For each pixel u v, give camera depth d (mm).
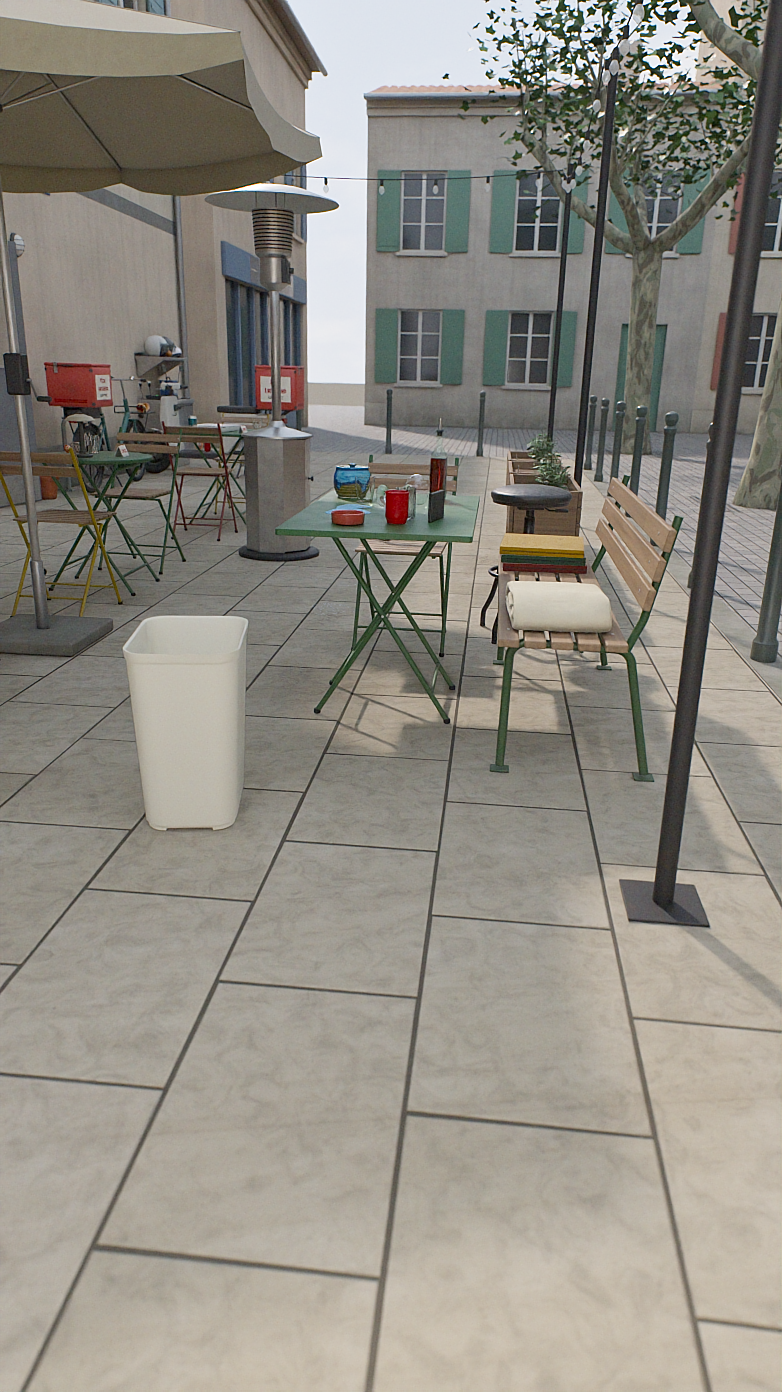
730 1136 1547
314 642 4294
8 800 2674
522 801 2734
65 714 3335
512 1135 1535
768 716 3476
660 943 2062
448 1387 1160
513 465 6407
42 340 8843
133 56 2766
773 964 1999
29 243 8525
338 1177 1448
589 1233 1366
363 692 3638
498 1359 1193
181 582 5445
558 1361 1192
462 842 2485
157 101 3983
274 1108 1579
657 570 2588
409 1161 1482
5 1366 1174
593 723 3365
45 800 2673
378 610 3226
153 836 2482
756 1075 1683
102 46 2732
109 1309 1244
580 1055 1718
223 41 2822
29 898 2183
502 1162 1483
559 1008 1843
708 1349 1213
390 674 3864
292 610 4863
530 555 3635
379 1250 1331
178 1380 1161
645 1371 1183
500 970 1956
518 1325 1235
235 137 4135
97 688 3611
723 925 2136
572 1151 1507
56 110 4245
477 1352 1200
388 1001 1851
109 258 10234
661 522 2684
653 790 2826
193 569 5803
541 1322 1239
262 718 3343
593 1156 1498
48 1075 1645
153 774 2443
